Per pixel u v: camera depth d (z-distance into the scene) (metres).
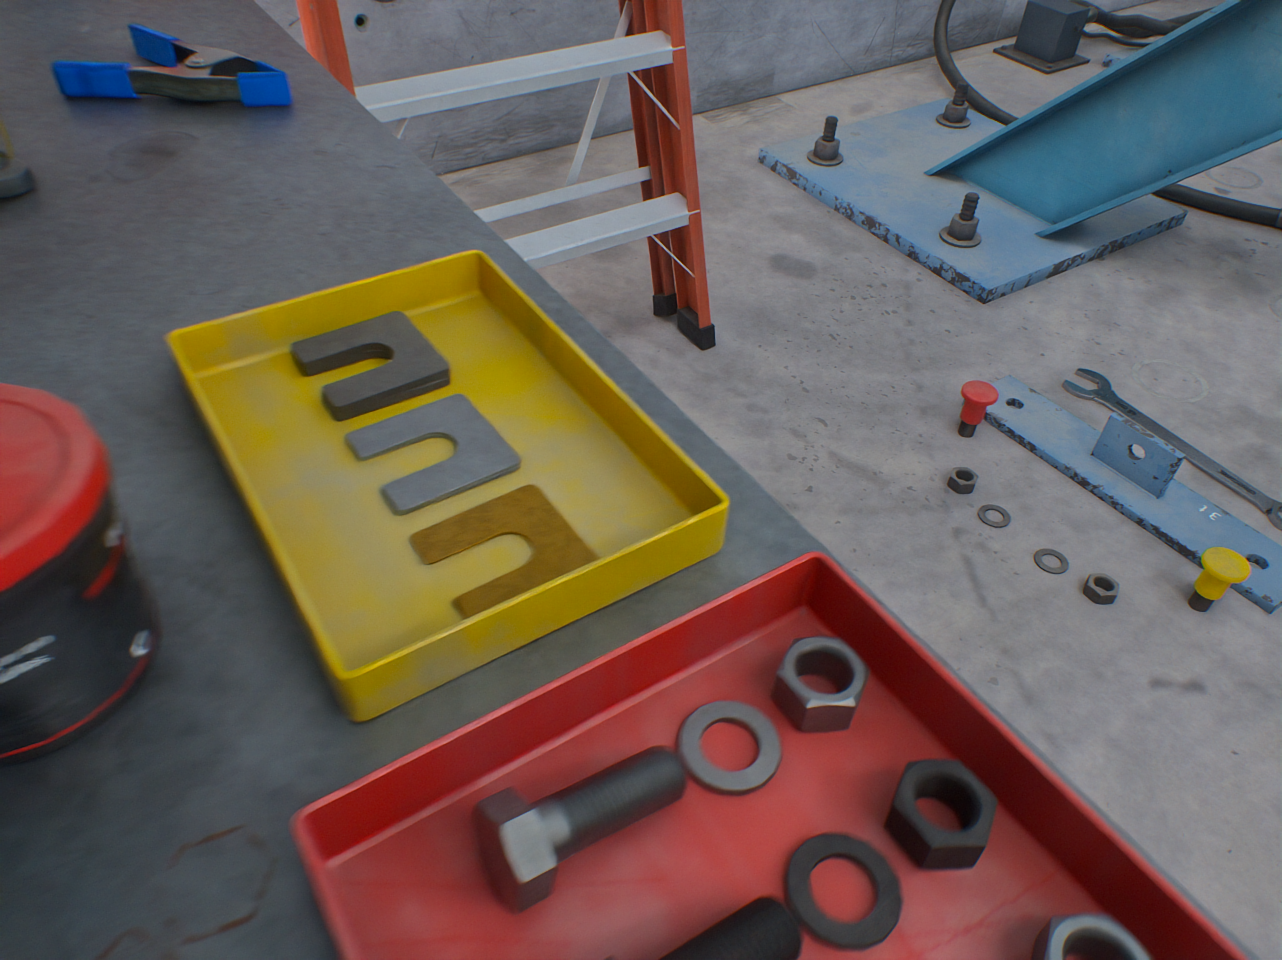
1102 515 1.711
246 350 0.498
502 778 0.333
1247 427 1.907
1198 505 1.709
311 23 1.422
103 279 0.557
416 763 0.305
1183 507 1.704
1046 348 2.083
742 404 1.905
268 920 0.299
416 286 0.531
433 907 0.301
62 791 0.328
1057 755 1.354
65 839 0.316
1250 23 1.882
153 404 0.477
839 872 0.314
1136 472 1.729
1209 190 2.662
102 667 0.334
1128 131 2.155
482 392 0.489
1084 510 1.718
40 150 0.670
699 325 2.003
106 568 0.322
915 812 0.309
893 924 0.298
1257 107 1.922
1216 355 2.085
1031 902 0.309
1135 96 2.115
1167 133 2.085
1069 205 2.340
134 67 0.728
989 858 0.319
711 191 2.564
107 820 0.321
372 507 0.427
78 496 0.299
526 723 0.328
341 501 0.429
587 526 0.423
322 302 0.505
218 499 0.431
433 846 0.315
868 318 2.145
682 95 1.755
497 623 0.358
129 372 0.495
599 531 0.421
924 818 0.309
